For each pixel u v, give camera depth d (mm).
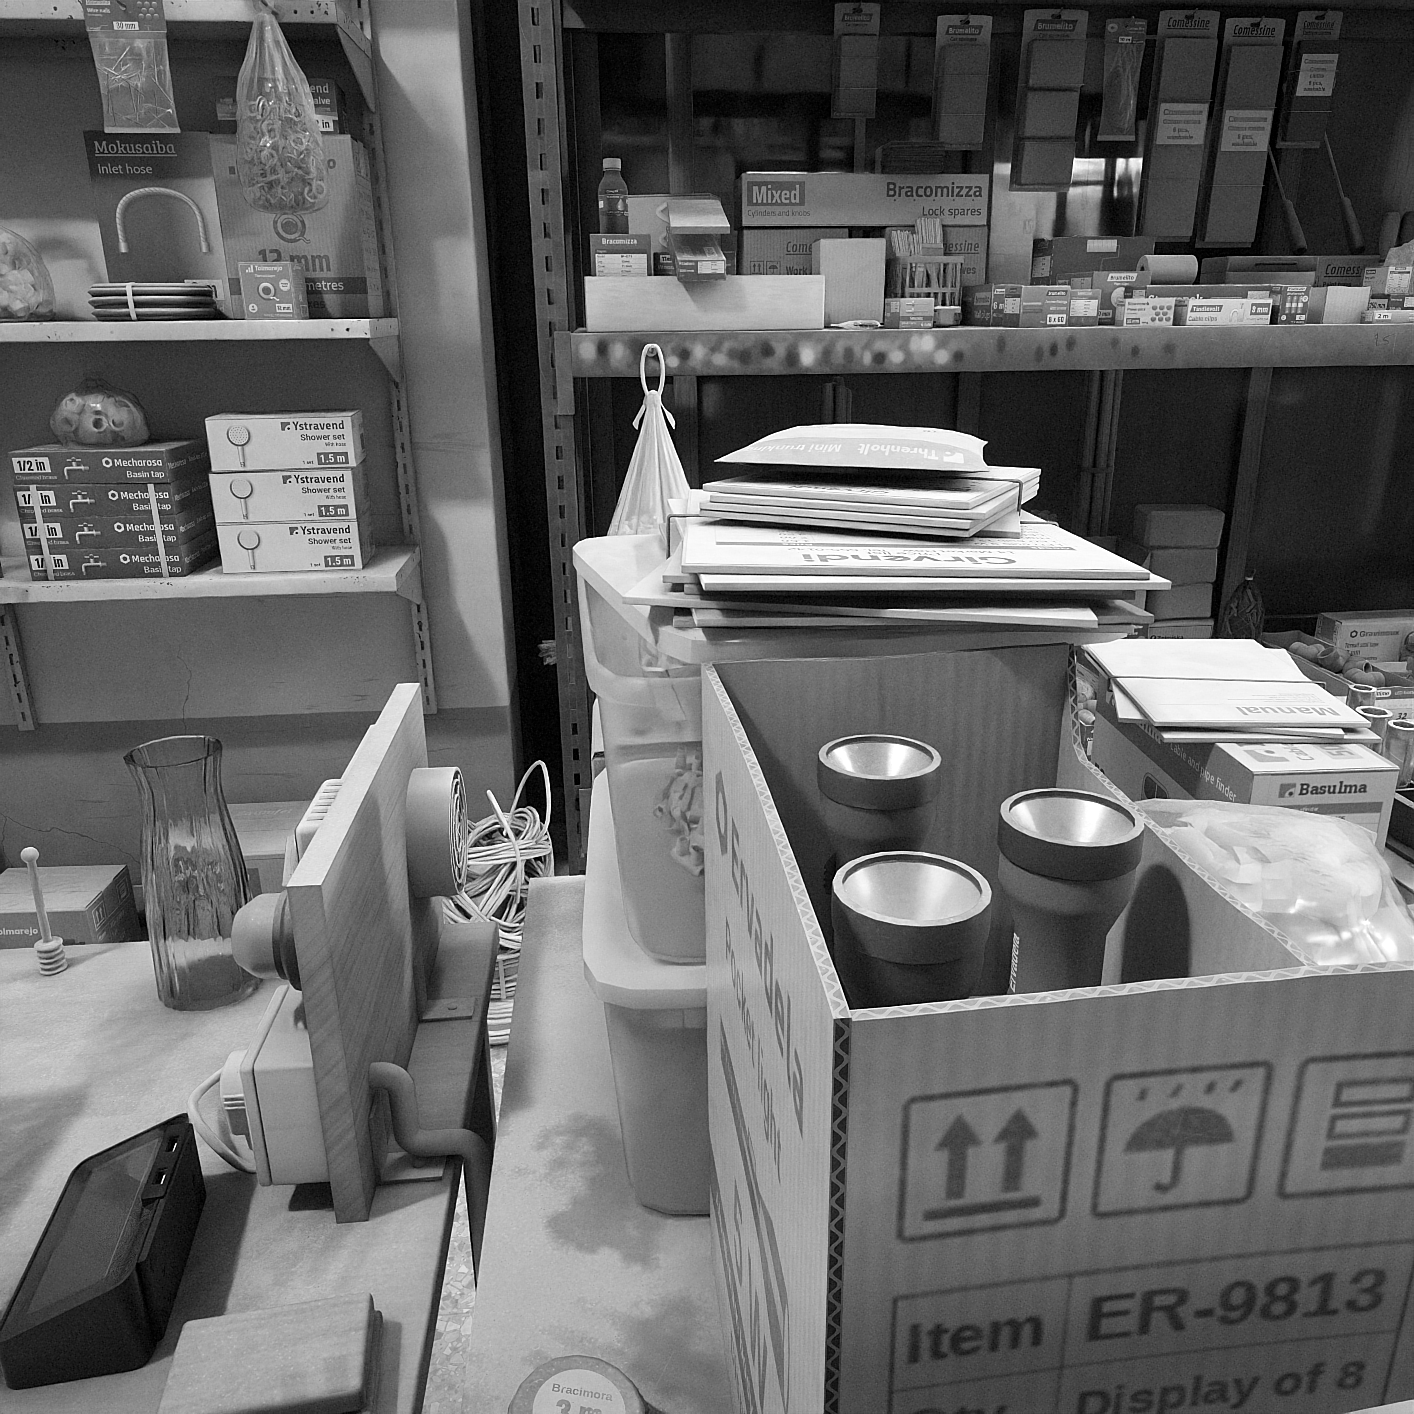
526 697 2753
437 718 2432
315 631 2346
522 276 2557
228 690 2368
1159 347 1982
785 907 314
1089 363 1978
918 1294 275
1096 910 397
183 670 2345
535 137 1785
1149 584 511
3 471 2189
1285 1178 279
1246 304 1988
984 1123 261
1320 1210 283
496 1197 646
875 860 381
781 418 2783
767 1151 373
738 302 1910
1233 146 2364
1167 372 2840
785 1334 348
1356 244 2461
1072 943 408
